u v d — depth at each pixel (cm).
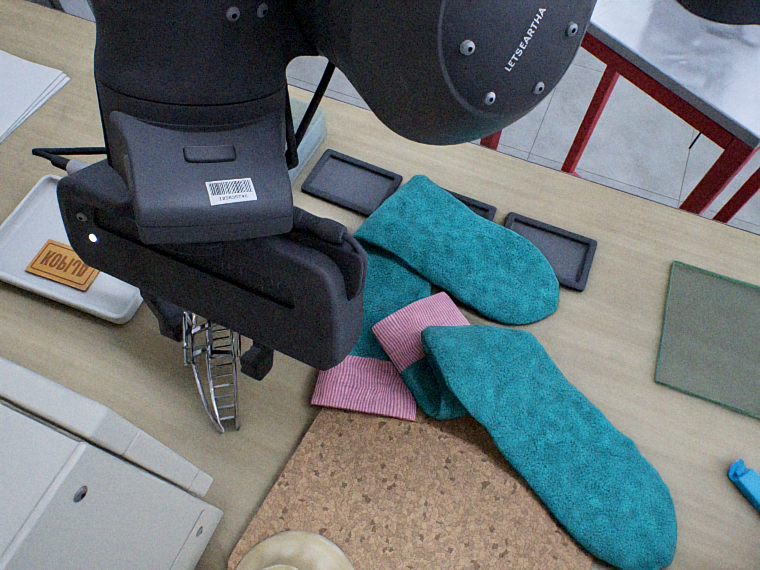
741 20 68.4
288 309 30.4
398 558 34.5
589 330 42.7
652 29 68.3
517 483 36.7
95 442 19.4
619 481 36.1
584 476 36.2
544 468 36.4
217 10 22.0
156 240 22.4
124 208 30.6
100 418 19.1
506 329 39.2
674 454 38.2
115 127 24.3
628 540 34.6
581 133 128.4
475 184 49.5
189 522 30.1
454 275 43.4
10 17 60.2
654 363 41.4
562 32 19.3
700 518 36.2
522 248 44.3
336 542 34.9
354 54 19.4
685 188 163.6
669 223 47.6
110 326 42.5
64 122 52.7
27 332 42.2
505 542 35.0
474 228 44.8
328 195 48.2
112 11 22.2
